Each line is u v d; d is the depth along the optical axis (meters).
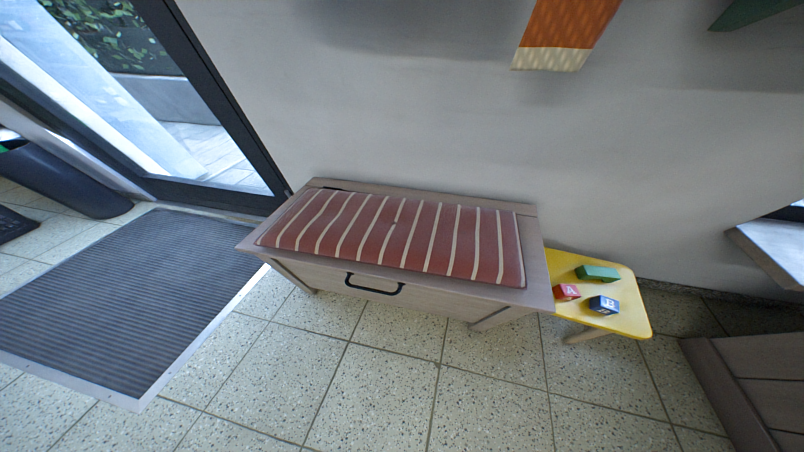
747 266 0.667
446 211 0.526
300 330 0.766
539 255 0.492
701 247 0.643
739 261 0.657
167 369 0.678
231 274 0.924
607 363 0.692
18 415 0.606
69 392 0.643
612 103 0.396
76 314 0.803
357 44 0.406
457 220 0.507
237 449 0.558
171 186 1.117
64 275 0.923
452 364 0.691
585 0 0.226
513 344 0.732
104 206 1.136
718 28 0.275
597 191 0.560
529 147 0.501
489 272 0.413
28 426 0.590
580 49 0.255
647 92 0.372
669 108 0.384
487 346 0.728
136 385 0.650
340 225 0.492
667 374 0.671
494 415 0.604
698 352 0.675
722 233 0.584
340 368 0.684
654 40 0.321
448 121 0.492
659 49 0.327
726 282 0.754
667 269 0.765
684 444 0.562
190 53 0.508
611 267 0.638
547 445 0.562
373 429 0.584
